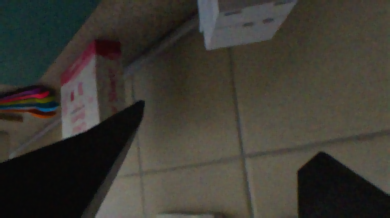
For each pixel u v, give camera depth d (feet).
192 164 1.084
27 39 0.700
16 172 0.180
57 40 0.708
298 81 0.765
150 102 1.308
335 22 0.695
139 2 0.980
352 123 0.663
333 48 0.698
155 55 1.258
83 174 0.191
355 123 0.659
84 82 1.258
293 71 0.777
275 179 0.814
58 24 0.645
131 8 1.010
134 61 1.371
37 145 2.843
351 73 0.666
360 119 0.651
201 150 1.048
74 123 1.347
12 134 2.779
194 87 1.081
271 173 0.824
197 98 1.068
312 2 0.739
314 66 0.733
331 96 0.700
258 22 0.580
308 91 0.744
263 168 0.845
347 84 0.673
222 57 0.975
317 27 0.728
